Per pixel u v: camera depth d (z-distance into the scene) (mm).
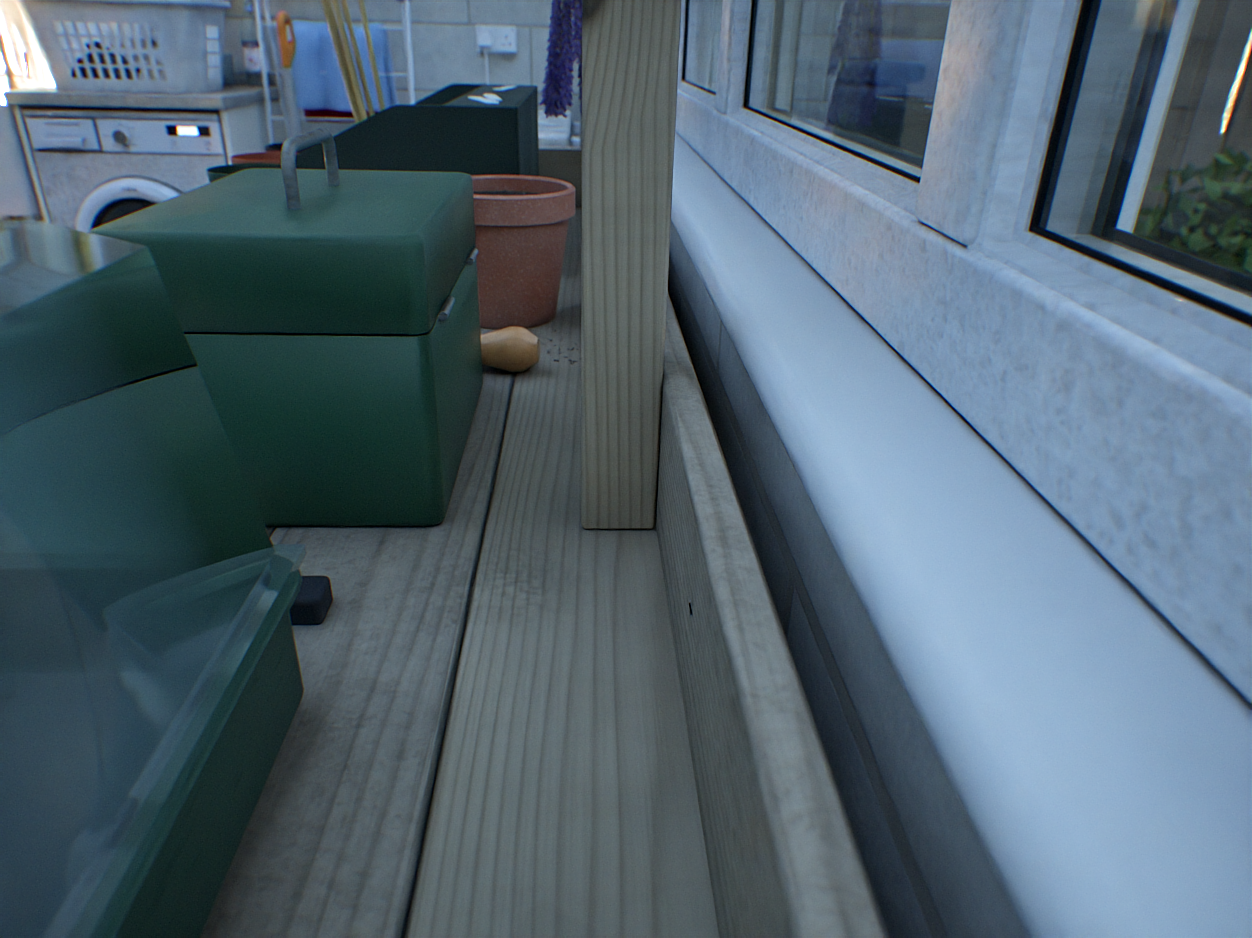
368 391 420
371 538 447
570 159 1297
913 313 348
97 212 2813
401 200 472
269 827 283
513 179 803
